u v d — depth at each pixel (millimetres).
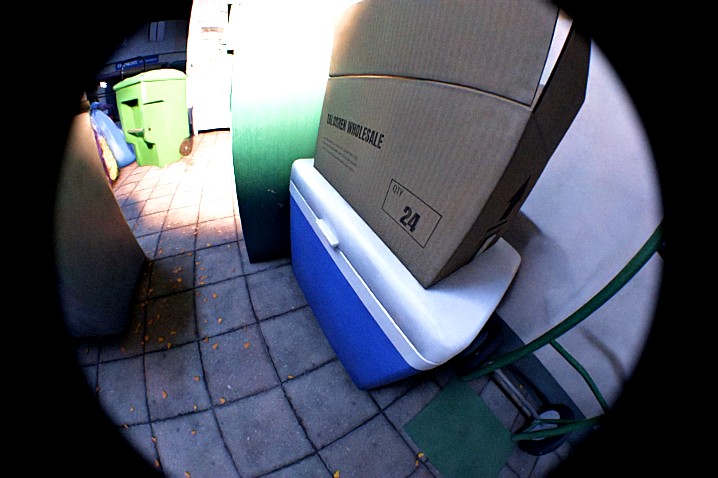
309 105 425
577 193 292
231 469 183
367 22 164
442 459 274
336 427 333
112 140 733
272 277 642
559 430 177
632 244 175
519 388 442
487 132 116
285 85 356
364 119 237
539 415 302
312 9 244
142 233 577
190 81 1495
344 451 287
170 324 388
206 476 145
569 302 336
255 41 247
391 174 218
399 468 261
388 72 178
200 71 1490
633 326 154
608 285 154
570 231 326
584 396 236
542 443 199
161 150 1001
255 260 667
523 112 87
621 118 135
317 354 479
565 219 334
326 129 335
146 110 709
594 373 230
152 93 677
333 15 273
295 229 508
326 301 425
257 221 570
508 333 512
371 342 287
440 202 171
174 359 324
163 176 970
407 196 205
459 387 448
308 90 394
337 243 299
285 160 496
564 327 223
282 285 629
